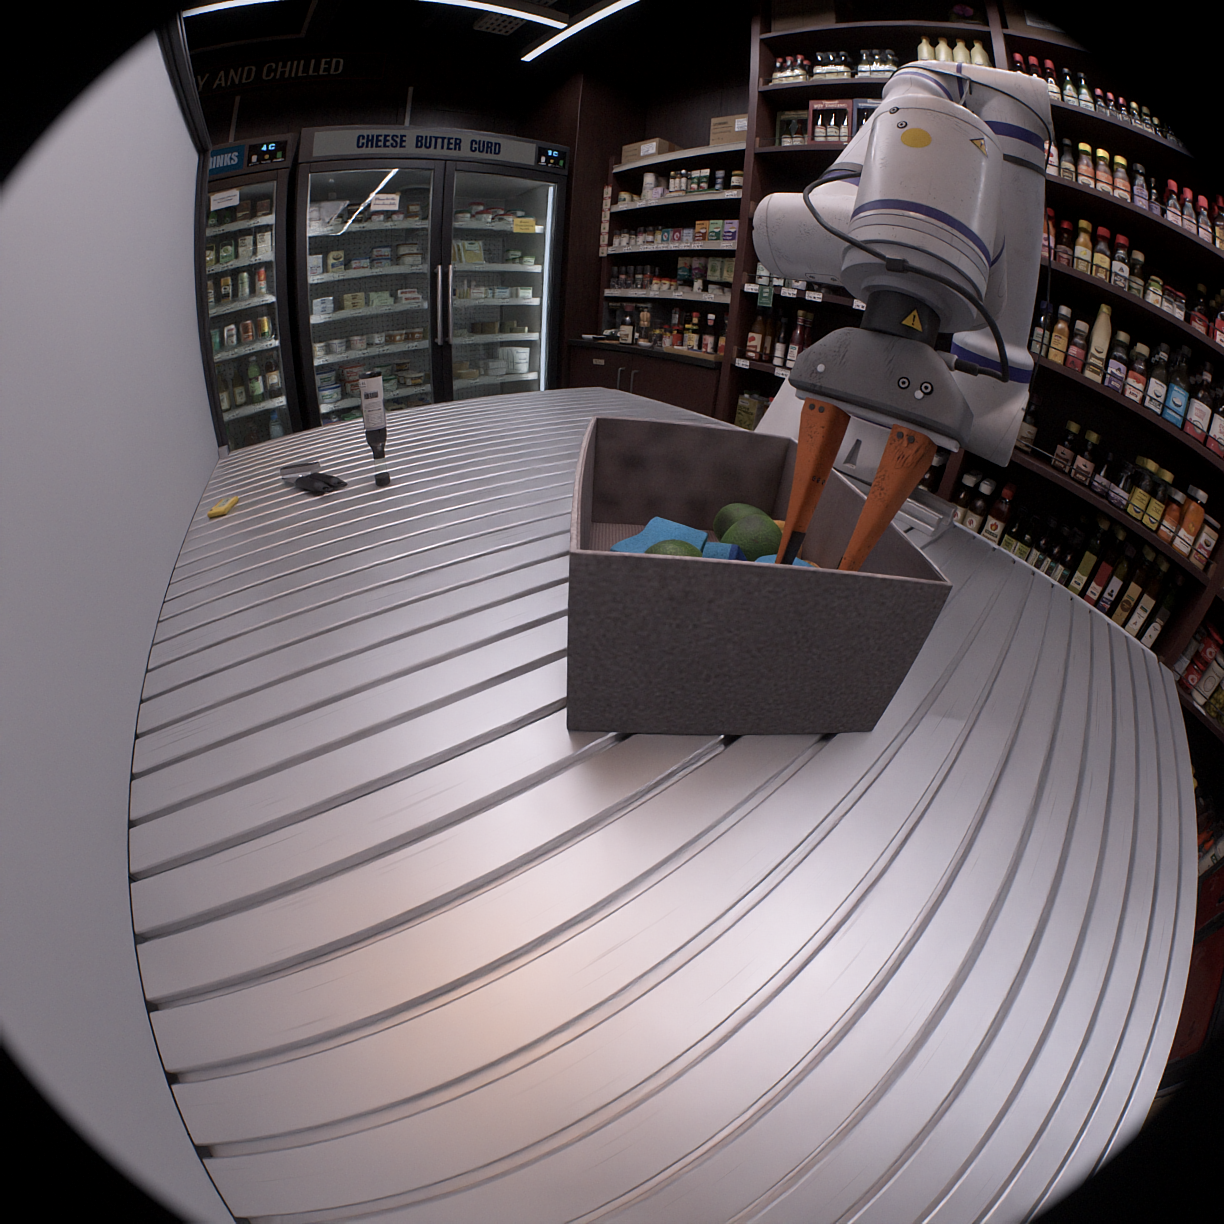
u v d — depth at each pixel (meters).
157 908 0.161
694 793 0.297
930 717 0.357
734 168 1.412
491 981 0.188
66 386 0.183
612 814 0.293
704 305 1.944
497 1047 0.157
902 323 0.201
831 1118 0.117
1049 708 0.363
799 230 0.303
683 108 1.373
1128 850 0.203
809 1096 0.131
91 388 0.235
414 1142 0.103
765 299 1.339
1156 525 0.631
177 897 0.174
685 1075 0.149
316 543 0.541
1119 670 0.422
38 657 0.146
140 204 0.228
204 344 0.739
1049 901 0.200
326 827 0.246
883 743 0.333
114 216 0.173
